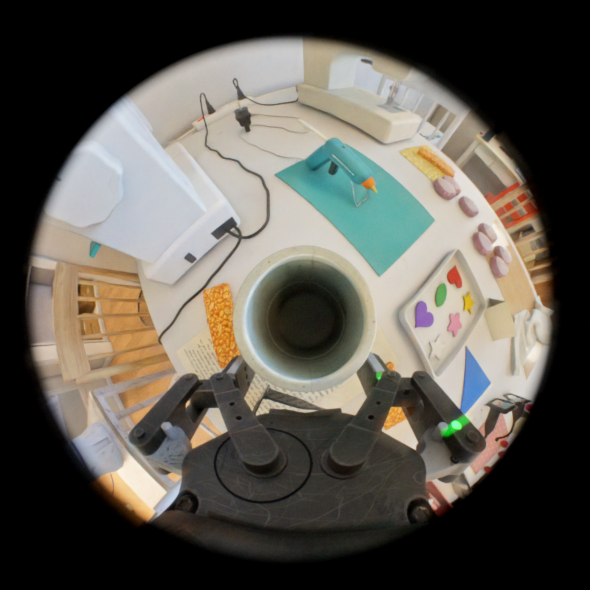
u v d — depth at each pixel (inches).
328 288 6.73
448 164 9.51
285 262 4.32
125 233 4.57
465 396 7.31
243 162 11.25
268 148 11.24
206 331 9.91
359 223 9.65
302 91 9.80
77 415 20.80
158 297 10.61
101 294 48.15
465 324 8.08
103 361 40.63
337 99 8.58
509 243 7.85
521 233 24.06
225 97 12.02
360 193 9.87
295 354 7.05
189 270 10.50
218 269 9.97
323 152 7.64
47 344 17.56
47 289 25.69
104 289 48.03
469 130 21.23
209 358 9.72
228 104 12.08
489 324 7.59
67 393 21.28
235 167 11.26
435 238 9.10
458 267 8.56
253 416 2.12
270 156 11.06
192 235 7.85
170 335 10.18
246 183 10.87
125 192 3.28
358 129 10.86
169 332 10.21
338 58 5.15
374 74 13.11
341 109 9.50
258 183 10.76
